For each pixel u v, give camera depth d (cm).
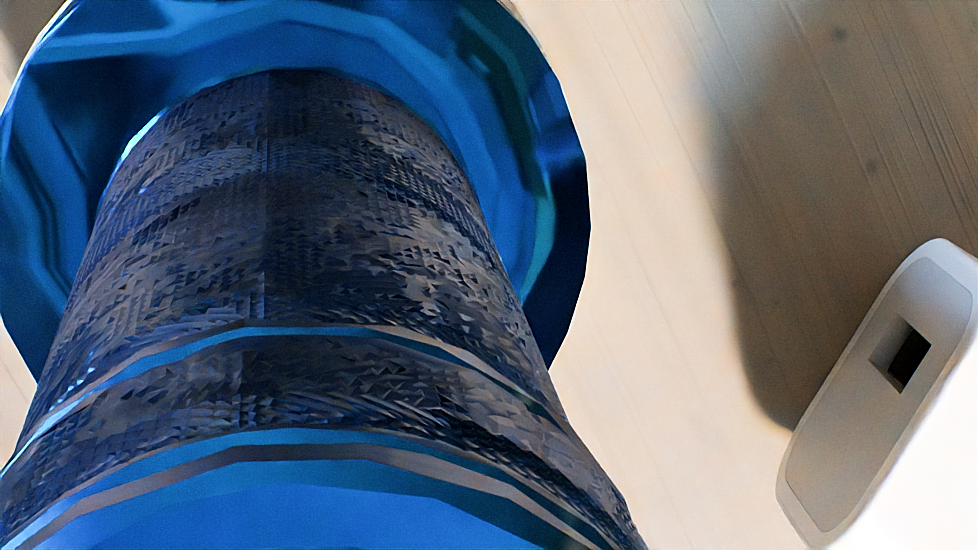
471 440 8.3
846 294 23.9
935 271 22.7
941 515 21.4
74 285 13.8
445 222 13.2
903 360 23.2
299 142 13.9
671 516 24.1
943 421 21.2
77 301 12.5
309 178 12.9
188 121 15.7
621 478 24.0
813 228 23.7
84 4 18.1
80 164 18.3
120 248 12.8
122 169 16.2
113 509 7.6
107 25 18.2
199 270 11.1
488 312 11.4
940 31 23.5
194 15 18.2
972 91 23.6
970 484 21.3
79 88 18.2
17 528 8.0
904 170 23.7
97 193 18.4
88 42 18.2
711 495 24.1
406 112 16.7
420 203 13.2
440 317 10.5
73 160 18.3
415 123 16.4
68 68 18.2
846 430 22.7
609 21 23.2
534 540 7.7
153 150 15.5
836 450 22.7
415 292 10.8
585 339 23.7
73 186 18.4
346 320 9.9
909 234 23.8
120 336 10.5
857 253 23.8
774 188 23.6
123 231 13.2
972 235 23.9
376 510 7.7
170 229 12.3
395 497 7.7
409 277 11.1
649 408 23.9
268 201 12.3
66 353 11.3
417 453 7.9
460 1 18.4
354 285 10.6
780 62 23.4
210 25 18.2
